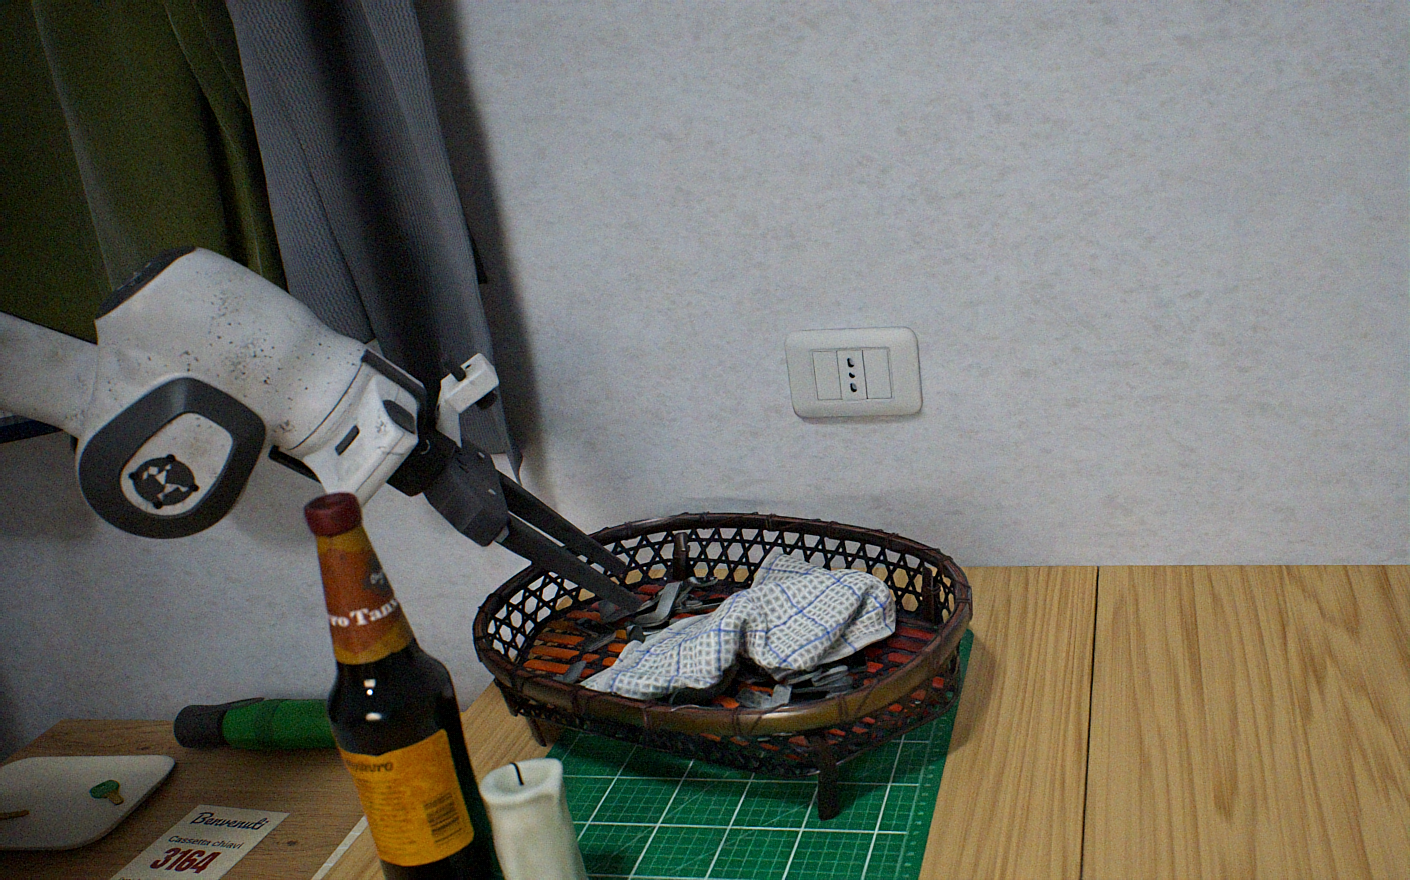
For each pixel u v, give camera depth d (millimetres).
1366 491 1050
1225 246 979
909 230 1009
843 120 979
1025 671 959
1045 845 771
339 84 967
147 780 1228
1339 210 955
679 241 1041
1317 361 1008
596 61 986
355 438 787
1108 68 935
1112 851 761
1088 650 980
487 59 997
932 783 836
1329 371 1011
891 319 1044
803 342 1055
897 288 1032
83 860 1123
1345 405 1021
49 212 1098
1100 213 982
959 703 925
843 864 767
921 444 1090
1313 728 862
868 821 804
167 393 740
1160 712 894
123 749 1289
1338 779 809
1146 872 742
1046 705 913
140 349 735
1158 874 740
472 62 1000
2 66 1050
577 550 987
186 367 746
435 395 1122
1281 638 974
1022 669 962
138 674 1336
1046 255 1002
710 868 773
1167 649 972
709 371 1088
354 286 980
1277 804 790
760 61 968
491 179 1040
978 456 1087
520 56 992
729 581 1031
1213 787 811
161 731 1316
